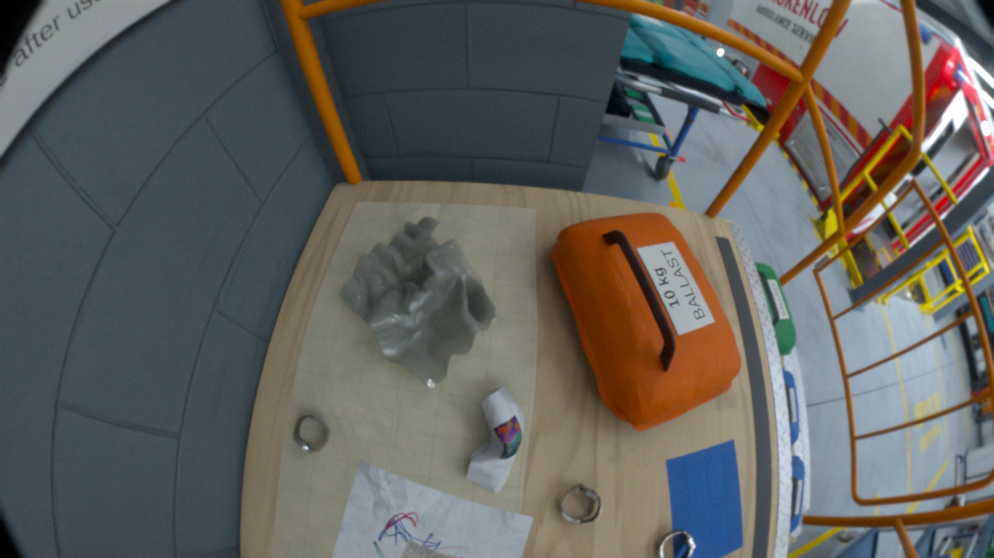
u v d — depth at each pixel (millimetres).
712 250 666
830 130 1438
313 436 441
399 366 512
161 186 225
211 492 299
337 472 419
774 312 635
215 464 327
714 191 1531
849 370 1034
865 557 382
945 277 1708
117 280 172
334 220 655
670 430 476
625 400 421
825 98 1381
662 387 401
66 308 91
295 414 455
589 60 554
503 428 422
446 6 453
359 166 835
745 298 607
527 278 602
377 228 645
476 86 640
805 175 1861
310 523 369
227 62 264
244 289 439
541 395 503
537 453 459
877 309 1243
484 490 427
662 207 723
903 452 735
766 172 1735
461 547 381
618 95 1308
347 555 352
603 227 520
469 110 704
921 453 678
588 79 599
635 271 436
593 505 419
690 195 1487
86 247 118
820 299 1236
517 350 536
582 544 388
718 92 777
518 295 584
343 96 643
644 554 374
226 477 346
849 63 964
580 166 849
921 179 1080
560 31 499
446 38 524
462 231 647
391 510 400
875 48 629
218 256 366
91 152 95
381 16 459
